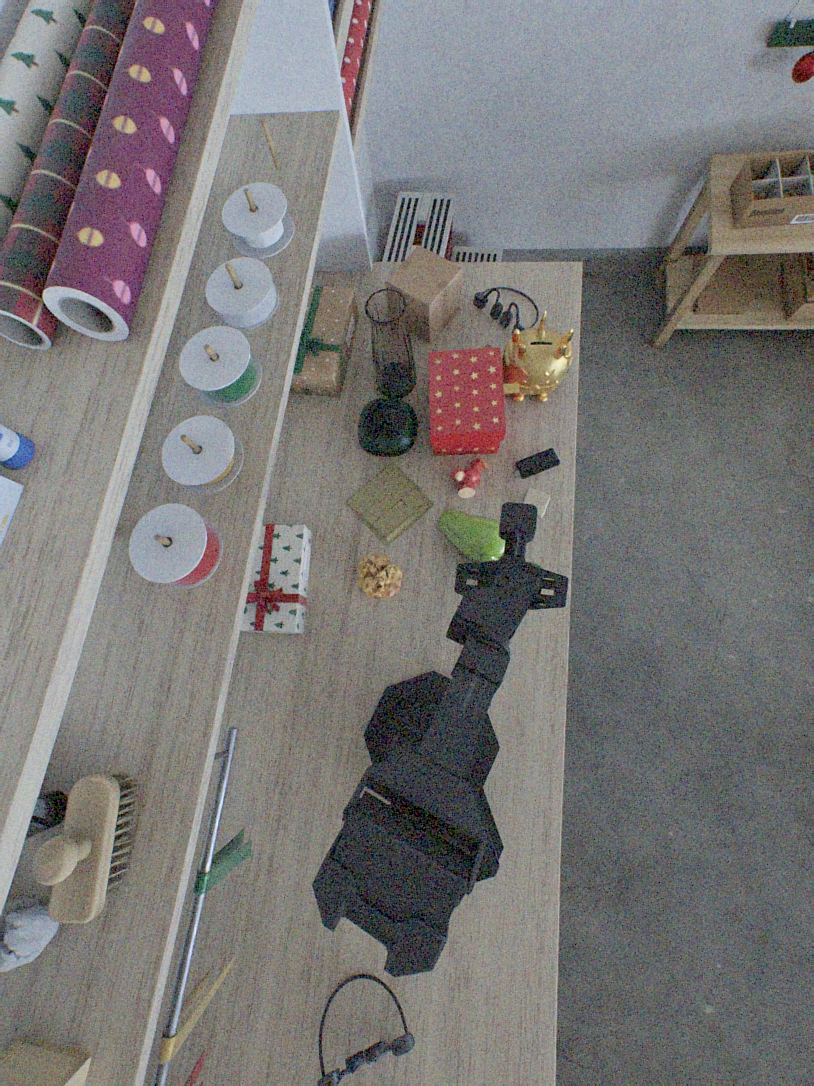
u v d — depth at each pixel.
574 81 1.388
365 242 0.943
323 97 0.713
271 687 0.810
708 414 1.754
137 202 0.337
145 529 0.534
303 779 0.765
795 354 1.770
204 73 0.418
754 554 1.606
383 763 0.363
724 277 1.724
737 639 1.545
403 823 0.341
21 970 0.472
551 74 1.379
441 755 0.378
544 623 0.778
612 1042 1.329
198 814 0.495
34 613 0.305
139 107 0.346
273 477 0.914
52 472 0.331
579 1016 1.352
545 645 0.769
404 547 0.843
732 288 1.708
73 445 0.335
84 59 0.377
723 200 1.450
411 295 0.856
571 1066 1.327
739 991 1.322
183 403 0.623
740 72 1.327
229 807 0.769
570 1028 1.348
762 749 1.458
